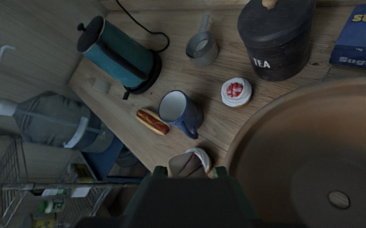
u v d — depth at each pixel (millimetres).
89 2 961
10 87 872
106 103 712
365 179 241
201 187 55
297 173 284
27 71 894
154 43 661
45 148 1098
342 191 250
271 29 249
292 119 251
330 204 253
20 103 925
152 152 487
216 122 407
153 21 718
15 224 1154
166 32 640
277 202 270
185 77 511
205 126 420
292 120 252
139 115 525
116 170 1595
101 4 1004
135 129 559
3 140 936
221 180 59
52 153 1140
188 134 354
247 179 260
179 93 394
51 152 1133
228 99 364
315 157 275
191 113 373
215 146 389
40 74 935
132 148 538
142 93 600
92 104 777
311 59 338
